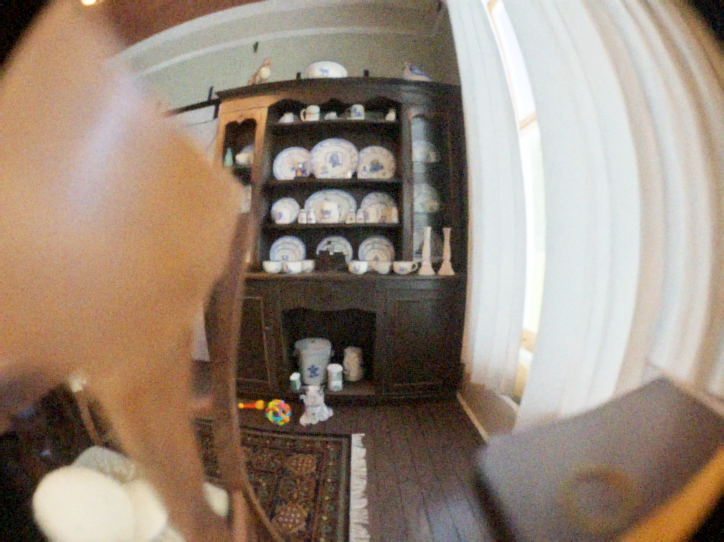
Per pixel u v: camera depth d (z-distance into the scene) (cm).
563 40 40.7
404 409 136.6
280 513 62.2
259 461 87.7
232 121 133.6
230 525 51.8
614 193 39.6
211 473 74.1
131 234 9.3
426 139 161.7
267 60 135.3
